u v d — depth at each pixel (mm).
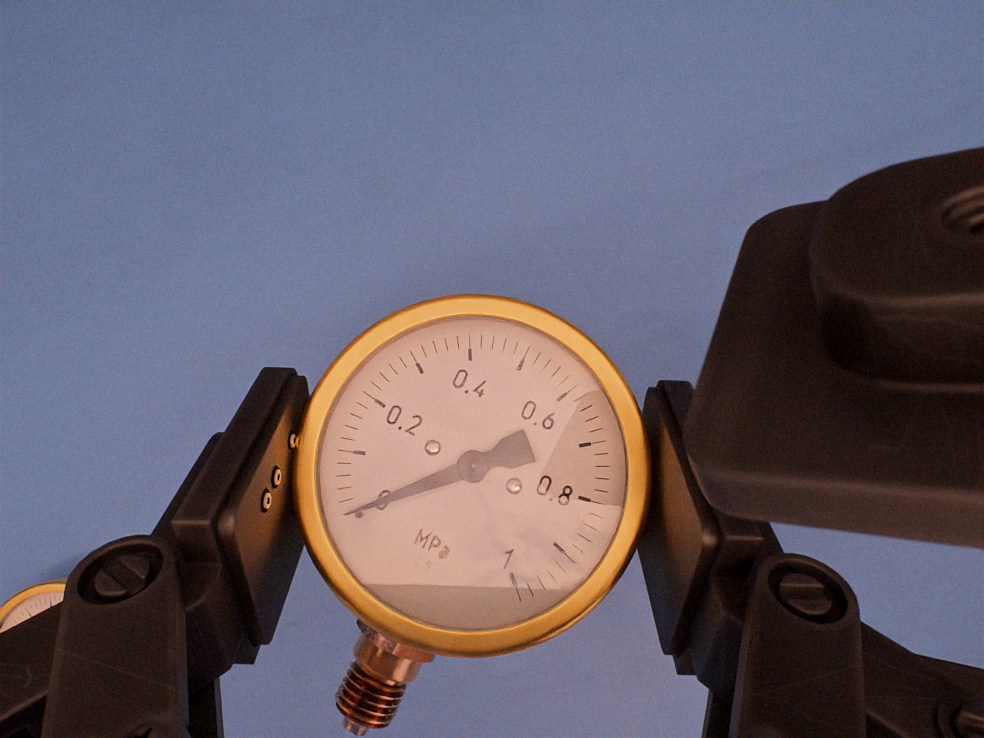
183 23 347
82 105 339
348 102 339
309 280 323
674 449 97
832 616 76
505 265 325
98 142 335
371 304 321
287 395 105
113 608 71
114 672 65
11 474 307
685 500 91
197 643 81
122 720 61
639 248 327
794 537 304
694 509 87
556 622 101
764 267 54
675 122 338
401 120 338
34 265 324
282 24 347
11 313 320
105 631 69
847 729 63
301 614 297
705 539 83
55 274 324
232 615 88
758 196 331
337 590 102
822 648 70
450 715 290
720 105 340
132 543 79
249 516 88
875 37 346
